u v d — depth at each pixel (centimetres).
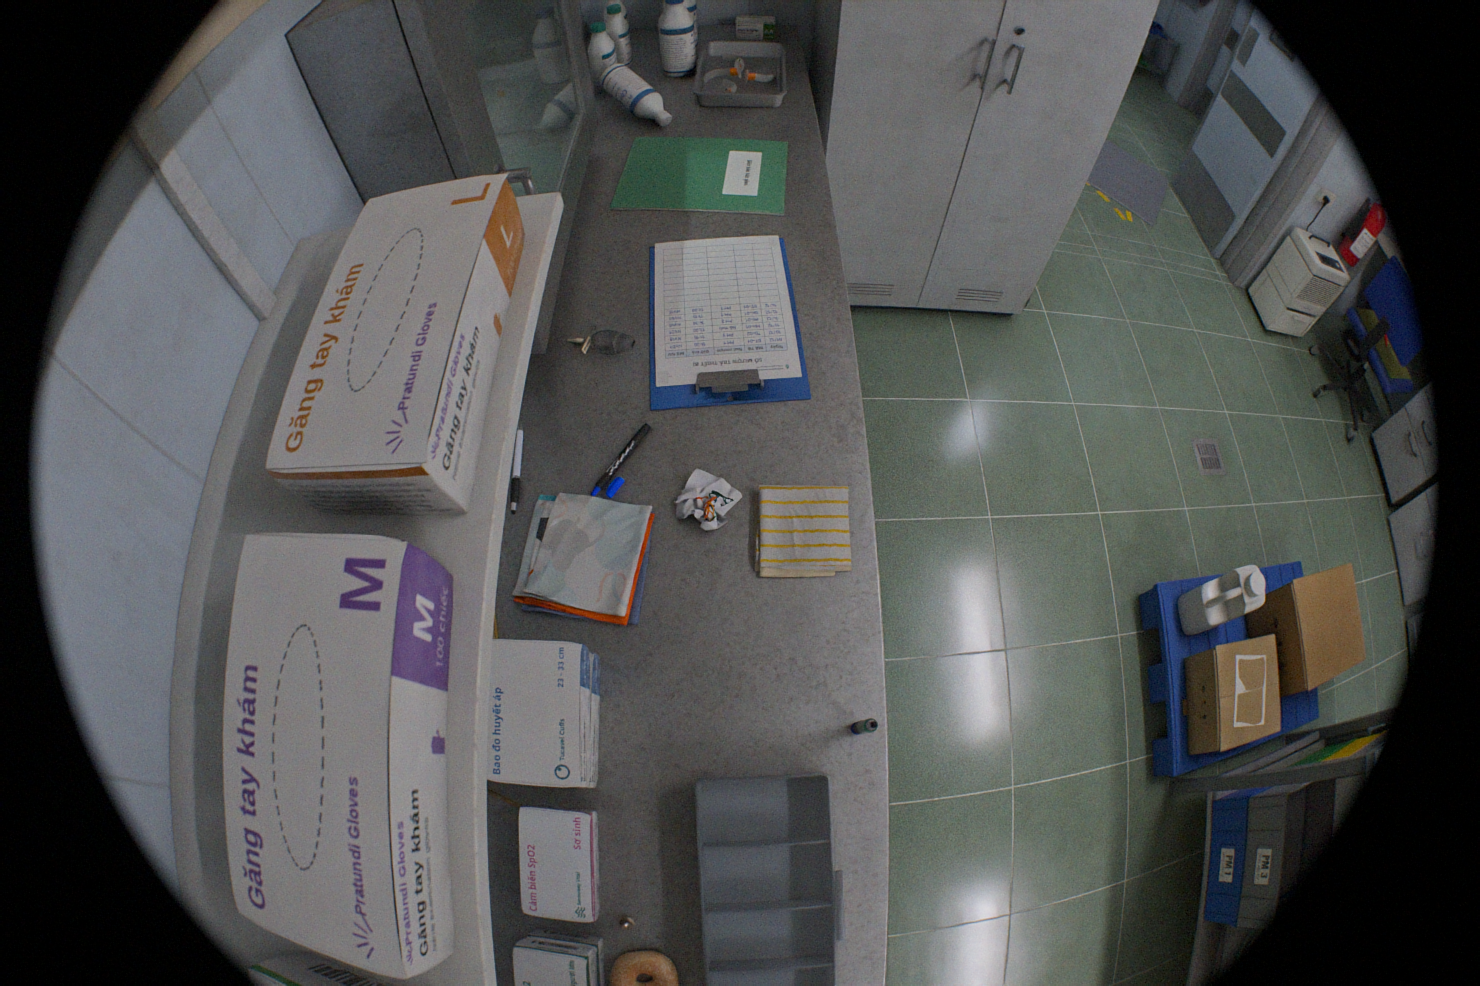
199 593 33.5
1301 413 196.7
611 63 122.0
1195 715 134.7
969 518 180.1
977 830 142.4
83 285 21.4
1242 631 148.3
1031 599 169.3
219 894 23.9
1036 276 185.4
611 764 71.7
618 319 99.0
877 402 196.3
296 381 32.6
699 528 84.5
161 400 31.8
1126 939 120.7
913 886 136.7
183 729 29.0
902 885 137.0
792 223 107.8
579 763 62.7
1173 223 241.7
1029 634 165.1
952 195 157.6
